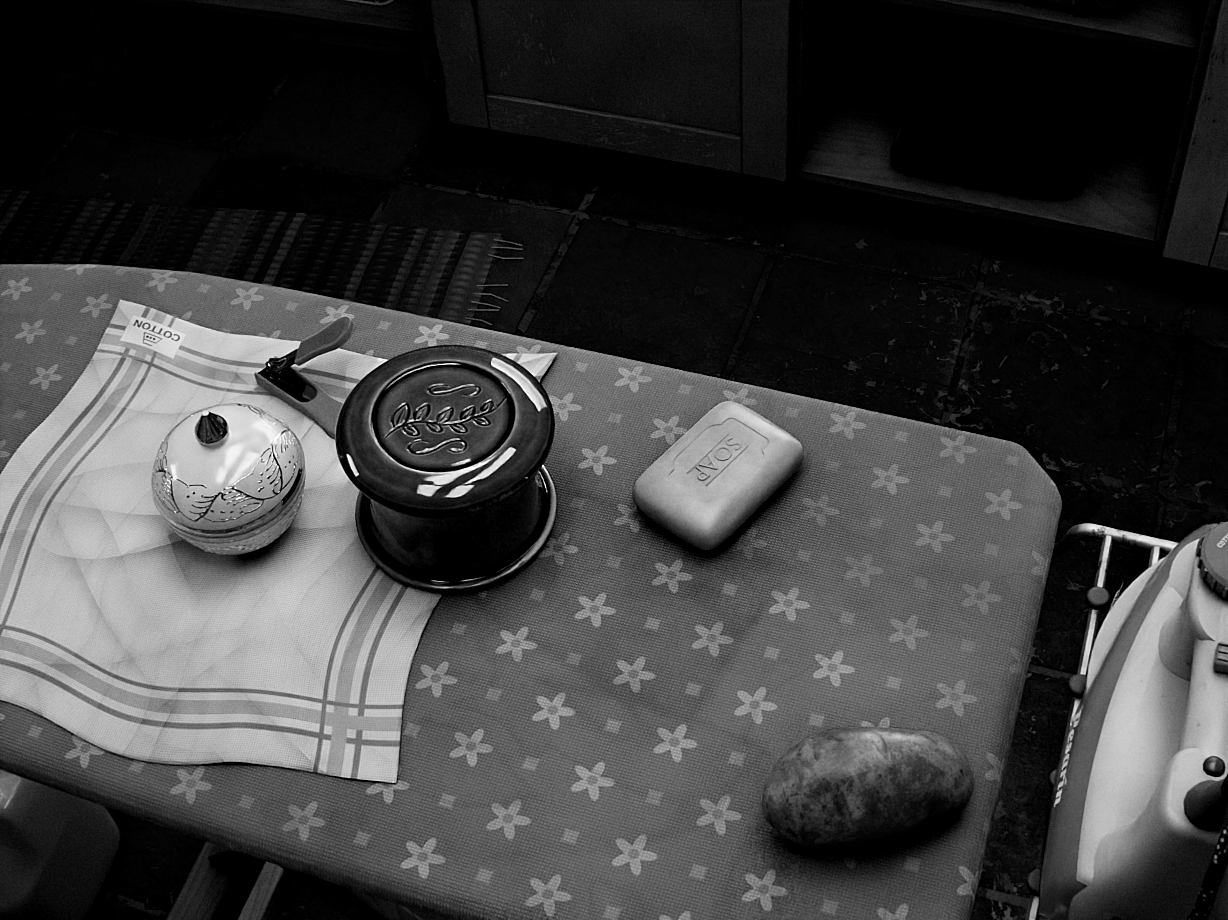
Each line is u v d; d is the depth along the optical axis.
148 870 1.782
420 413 0.891
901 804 0.783
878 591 0.910
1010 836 1.760
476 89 2.348
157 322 1.071
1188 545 0.843
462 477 0.863
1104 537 0.938
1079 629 1.923
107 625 0.918
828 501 0.951
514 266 2.358
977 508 0.942
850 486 0.957
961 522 0.937
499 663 0.892
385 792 0.845
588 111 2.316
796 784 0.784
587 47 2.233
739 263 2.339
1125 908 0.726
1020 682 0.876
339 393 1.022
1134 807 0.748
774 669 0.881
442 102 2.608
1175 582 0.827
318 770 0.854
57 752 0.868
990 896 1.719
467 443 0.878
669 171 2.454
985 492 0.949
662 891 0.803
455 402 0.896
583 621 0.907
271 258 2.392
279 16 2.599
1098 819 0.747
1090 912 0.742
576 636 0.901
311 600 0.924
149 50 2.754
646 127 2.301
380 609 0.918
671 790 0.839
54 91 2.700
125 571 0.942
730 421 0.956
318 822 0.836
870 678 0.875
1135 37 1.983
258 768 0.857
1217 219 2.090
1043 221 2.220
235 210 2.468
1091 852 0.737
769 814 0.793
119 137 2.605
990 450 0.969
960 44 2.469
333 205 2.464
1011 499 0.945
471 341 1.045
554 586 0.923
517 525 0.919
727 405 0.966
